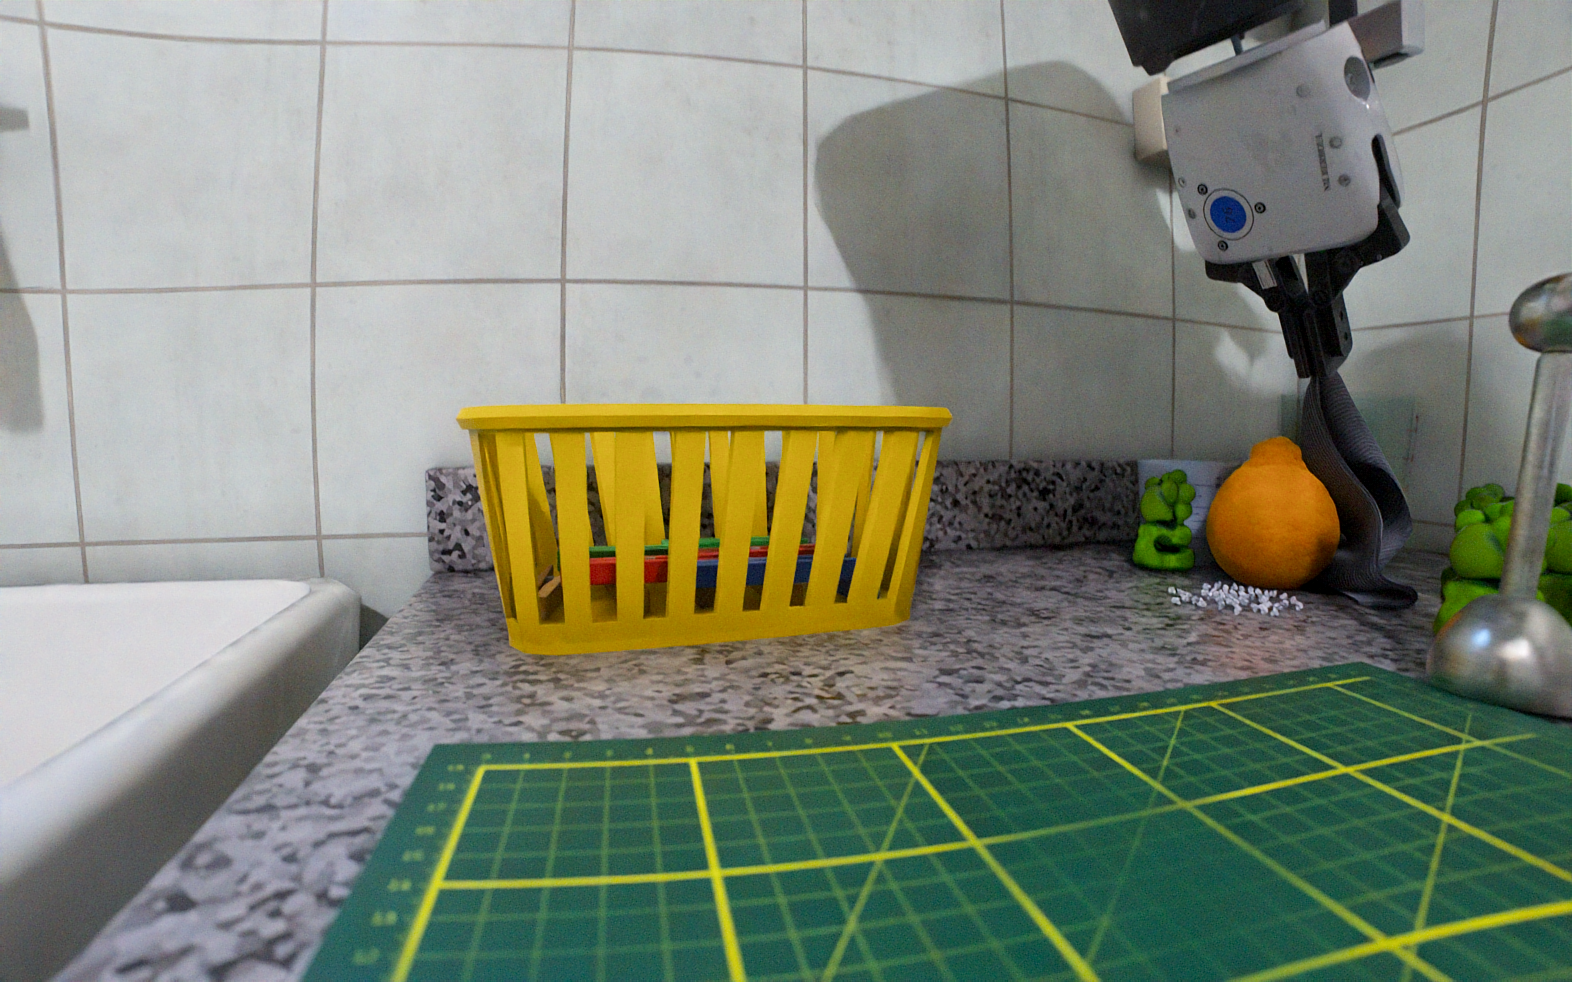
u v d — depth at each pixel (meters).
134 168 0.370
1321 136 0.297
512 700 0.225
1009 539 0.512
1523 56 0.416
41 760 0.349
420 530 0.436
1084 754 0.178
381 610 0.435
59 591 0.356
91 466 0.381
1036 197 0.514
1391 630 0.283
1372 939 0.101
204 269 0.387
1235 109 0.319
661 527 0.403
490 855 0.133
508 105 0.421
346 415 0.418
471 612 0.333
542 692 0.233
